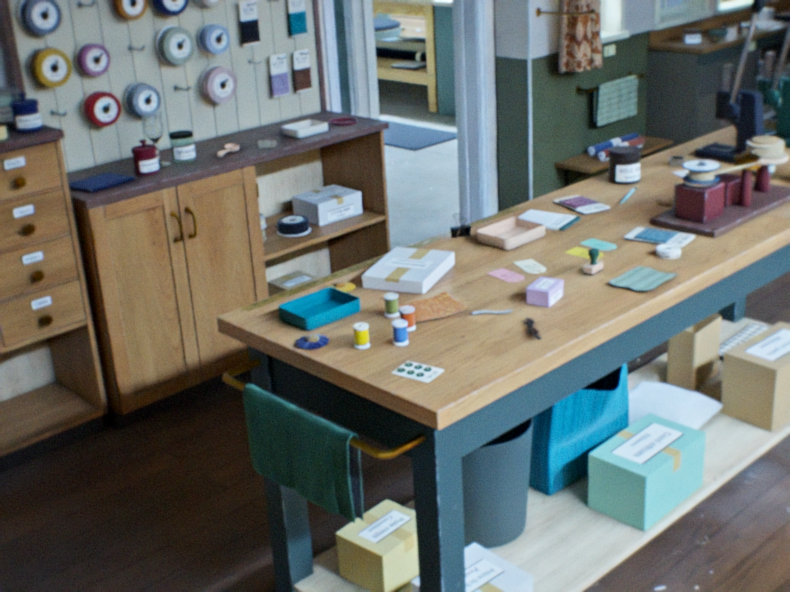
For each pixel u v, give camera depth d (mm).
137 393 3727
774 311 4426
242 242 3893
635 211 2864
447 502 2038
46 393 3857
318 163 4584
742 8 6252
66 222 3447
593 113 5542
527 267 2512
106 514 3274
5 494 3414
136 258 3598
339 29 6142
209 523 3198
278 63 4231
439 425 1888
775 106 3391
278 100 4306
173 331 3773
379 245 4474
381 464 3460
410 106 8604
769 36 5978
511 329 2187
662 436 2774
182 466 3517
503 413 2117
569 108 5392
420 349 2121
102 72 3689
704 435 2780
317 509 3236
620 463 2663
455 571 2109
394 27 6542
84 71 3660
